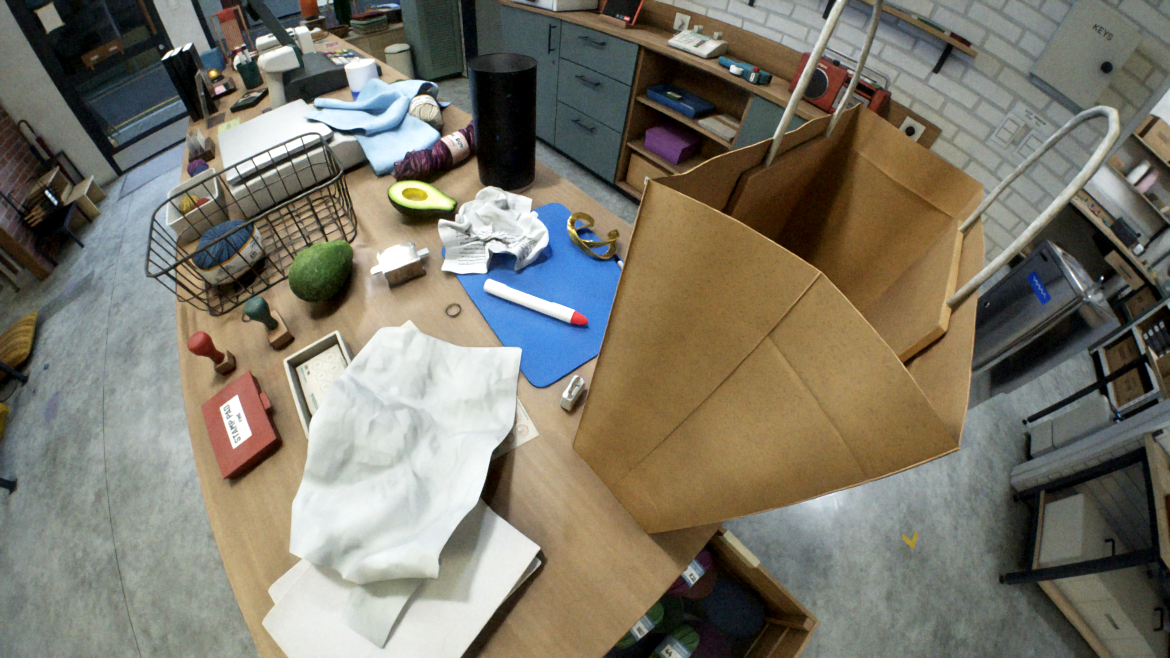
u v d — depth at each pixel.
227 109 0.785
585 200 0.581
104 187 1.946
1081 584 0.619
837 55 1.080
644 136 1.871
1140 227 1.404
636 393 0.194
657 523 0.265
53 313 1.188
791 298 0.099
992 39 0.649
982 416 1.400
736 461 0.148
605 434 0.266
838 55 1.077
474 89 0.441
